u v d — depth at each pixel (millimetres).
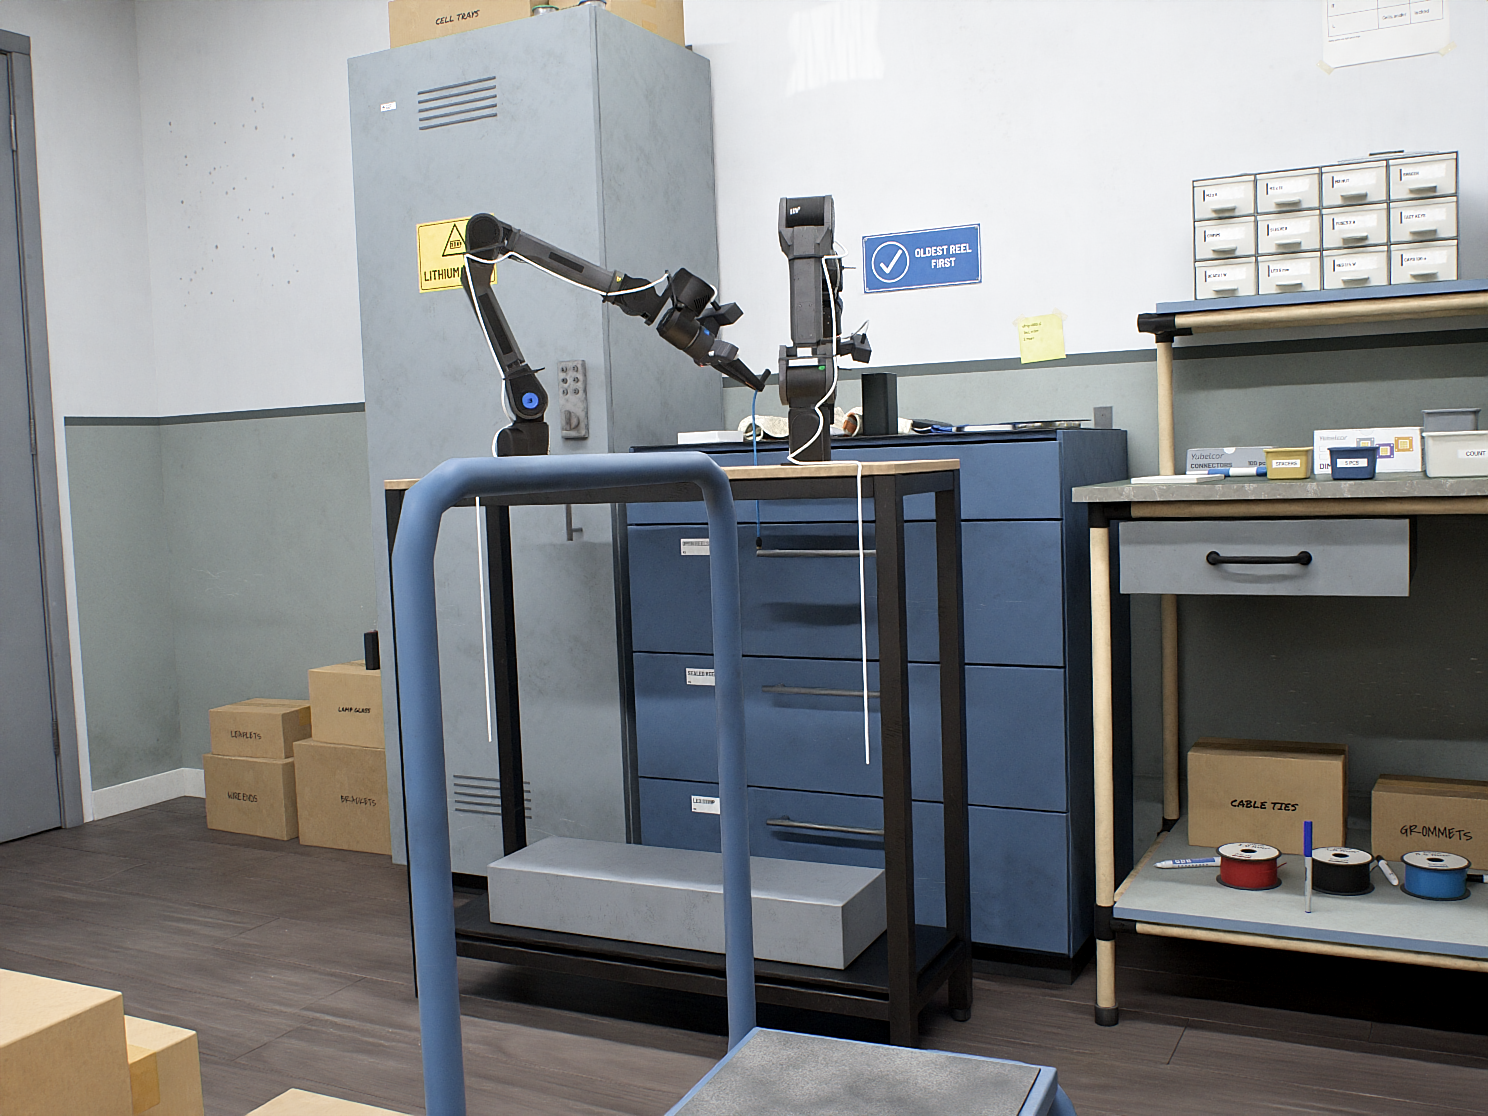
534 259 2311
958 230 2822
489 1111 1981
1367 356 2492
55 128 3651
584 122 2645
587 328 2681
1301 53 2498
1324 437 2364
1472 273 2401
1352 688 2551
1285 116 2520
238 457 3821
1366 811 2557
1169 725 2655
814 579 2471
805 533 2471
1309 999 2261
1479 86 2370
